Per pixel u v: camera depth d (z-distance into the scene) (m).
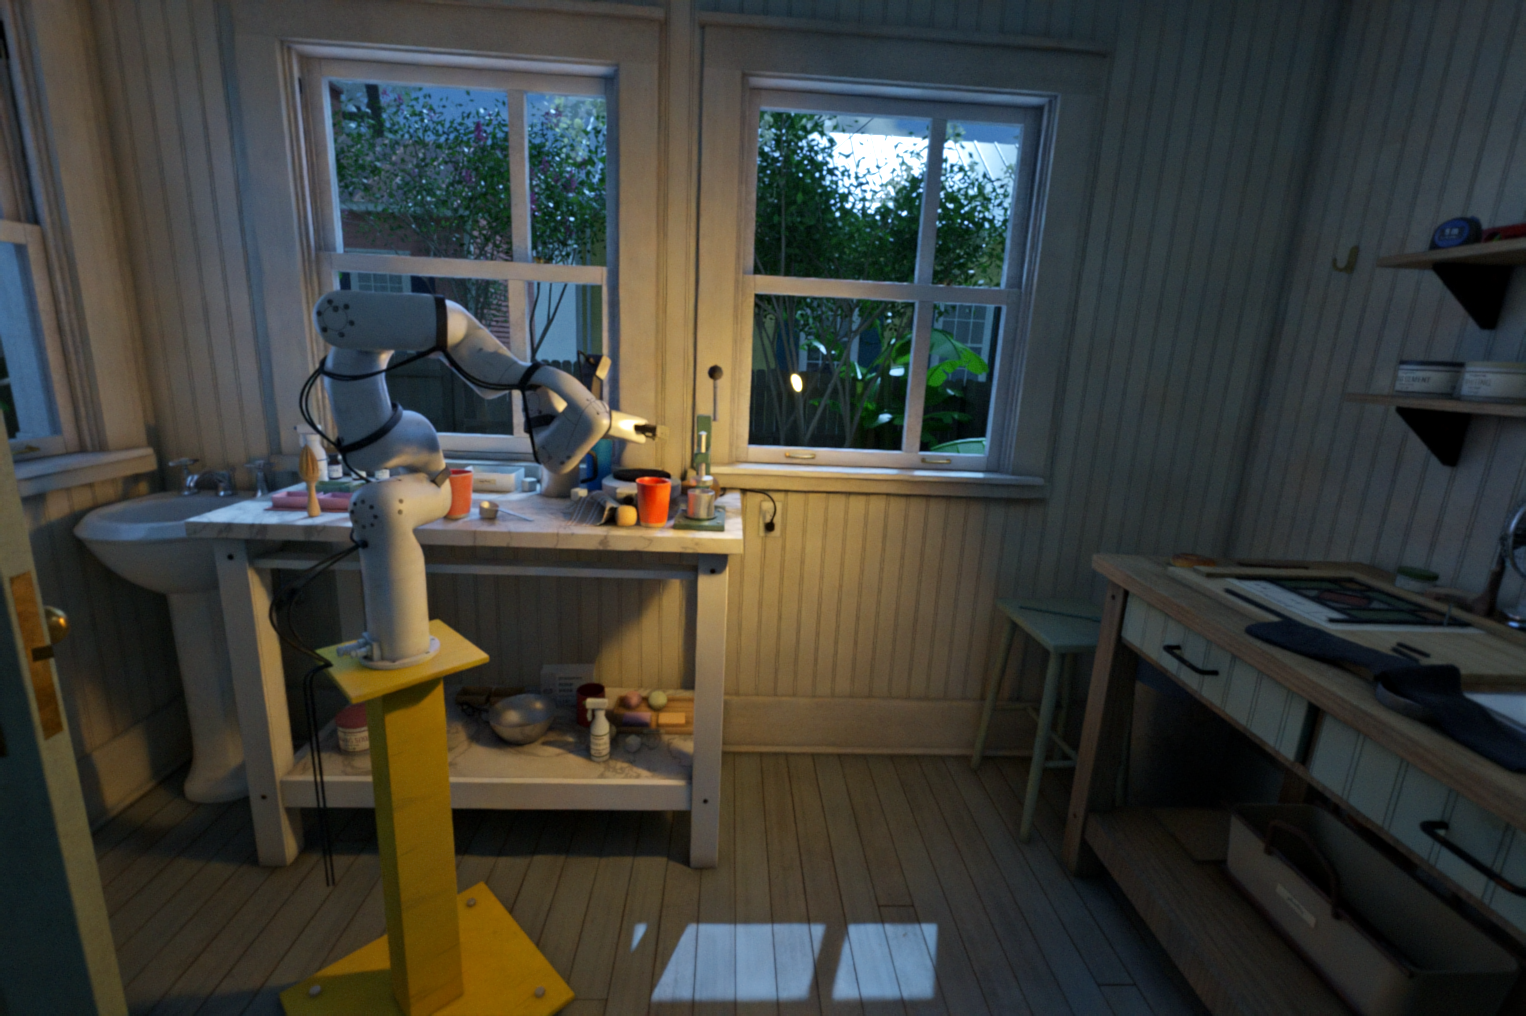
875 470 2.037
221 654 1.831
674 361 1.959
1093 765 1.677
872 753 2.246
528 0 1.700
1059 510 2.120
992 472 2.103
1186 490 2.125
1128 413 2.059
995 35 1.768
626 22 1.737
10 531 0.763
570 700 2.011
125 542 1.559
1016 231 1.993
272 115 1.747
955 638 2.204
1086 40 1.781
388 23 1.713
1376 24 1.726
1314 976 1.269
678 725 1.901
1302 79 1.866
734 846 1.805
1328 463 1.819
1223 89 1.862
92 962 0.883
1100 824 1.661
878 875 1.727
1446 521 1.517
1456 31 1.532
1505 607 1.396
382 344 0.982
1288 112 1.883
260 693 1.555
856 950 1.507
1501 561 1.301
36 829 0.827
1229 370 2.043
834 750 2.240
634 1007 1.354
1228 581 1.425
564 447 1.083
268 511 1.526
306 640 2.100
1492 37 1.458
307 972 1.394
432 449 1.176
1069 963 1.501
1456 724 0.879
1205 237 1.950
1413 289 1.608
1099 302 1.978
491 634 2.125
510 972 1.401
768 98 1.881
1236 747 2.081
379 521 1.070
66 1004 0.886
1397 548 1.625
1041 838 1.890
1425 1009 1.117
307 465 1.466
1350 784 0.991
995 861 1.796
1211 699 1.277
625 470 1.830
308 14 1.700
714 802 1.678
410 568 1.121
